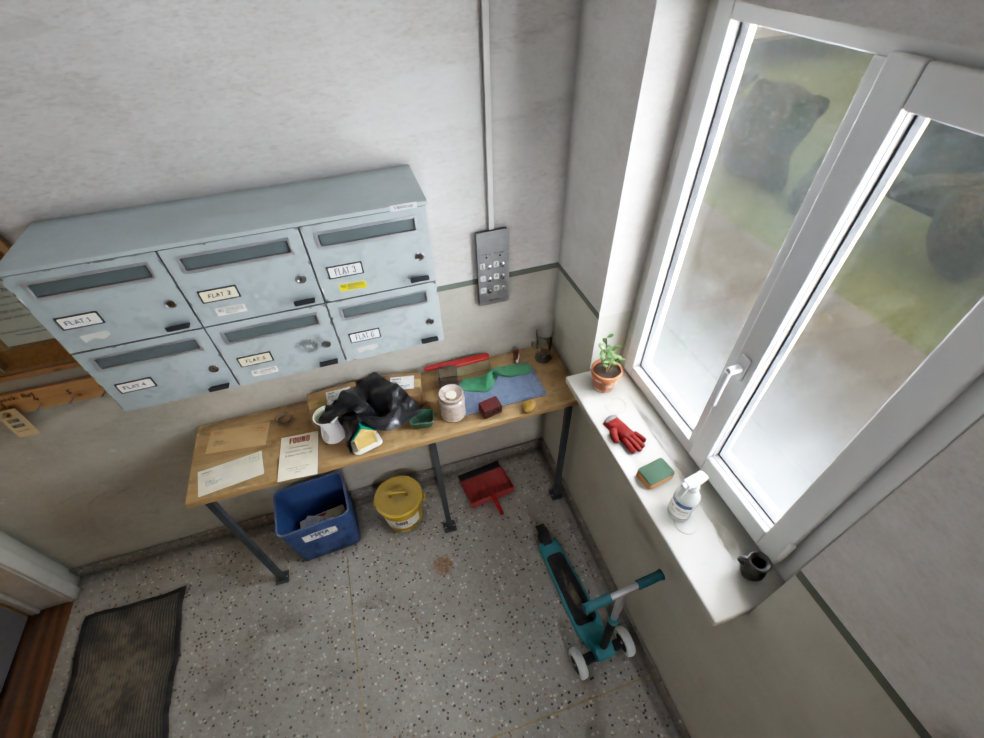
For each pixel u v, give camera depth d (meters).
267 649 1.961
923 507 0.674
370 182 1.271
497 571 2.158
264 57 1.086
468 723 1.762
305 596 2.107
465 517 2.353
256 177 1.256
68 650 1.983
